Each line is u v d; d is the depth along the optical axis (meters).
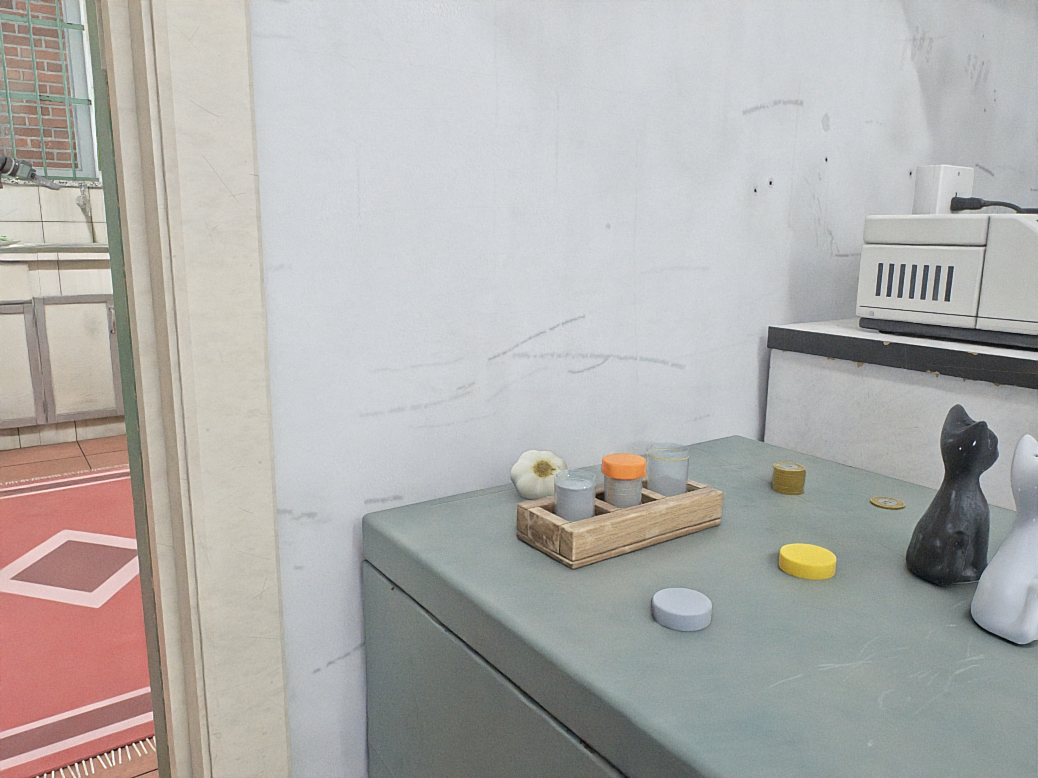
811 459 0.787
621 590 0.497
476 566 0.531
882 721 0.367
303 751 0.652
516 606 0.475
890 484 0.712
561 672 0.417
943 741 0.352
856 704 0.380
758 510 0.642
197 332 0.535
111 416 3.310
